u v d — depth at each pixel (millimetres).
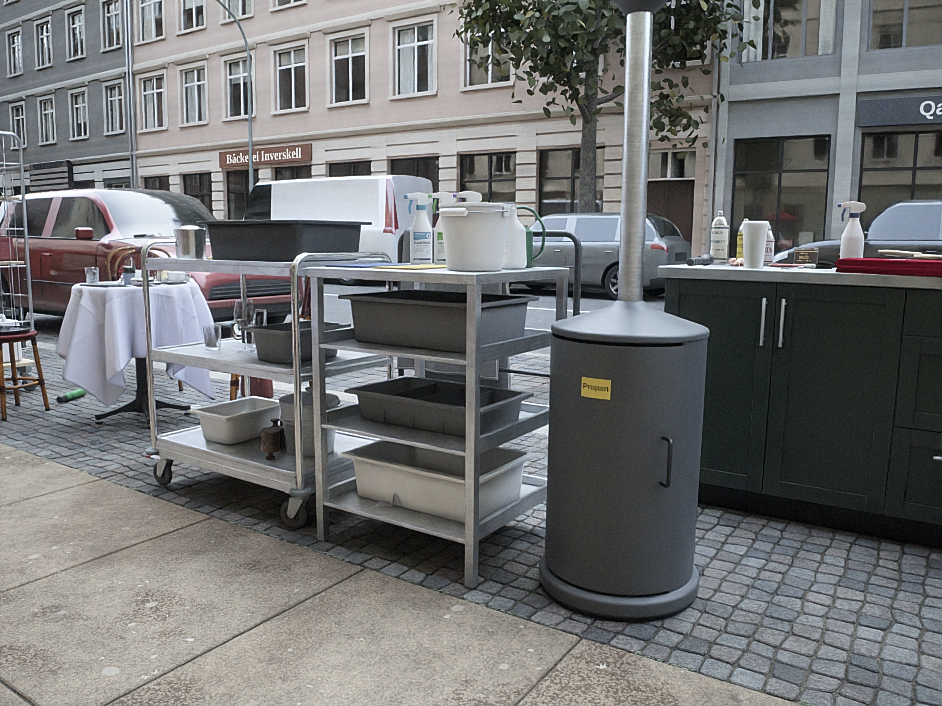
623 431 1880
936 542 2410
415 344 2266
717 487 2801
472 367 2036
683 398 1892
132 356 3762
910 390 2350
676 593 1980
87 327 3662
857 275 2377
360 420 2443
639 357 1847
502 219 2103
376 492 2429
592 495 1935
